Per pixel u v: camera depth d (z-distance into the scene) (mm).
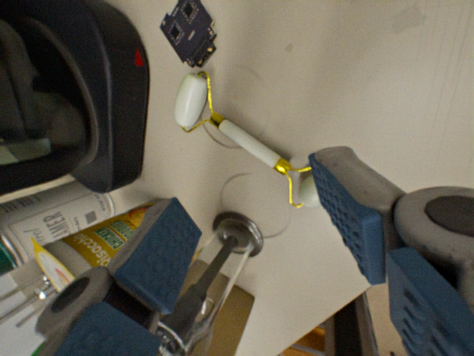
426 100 94
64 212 230
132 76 145
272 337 232
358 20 94
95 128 155
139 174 225
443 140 97
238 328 185
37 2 133
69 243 141
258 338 248
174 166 193
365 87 102
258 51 119
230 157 158
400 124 102
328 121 116
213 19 120
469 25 80
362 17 93
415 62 90
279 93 123
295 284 181
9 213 198
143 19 145
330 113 114
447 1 80
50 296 518
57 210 225
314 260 161
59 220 224
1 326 498
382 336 1249
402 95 97
